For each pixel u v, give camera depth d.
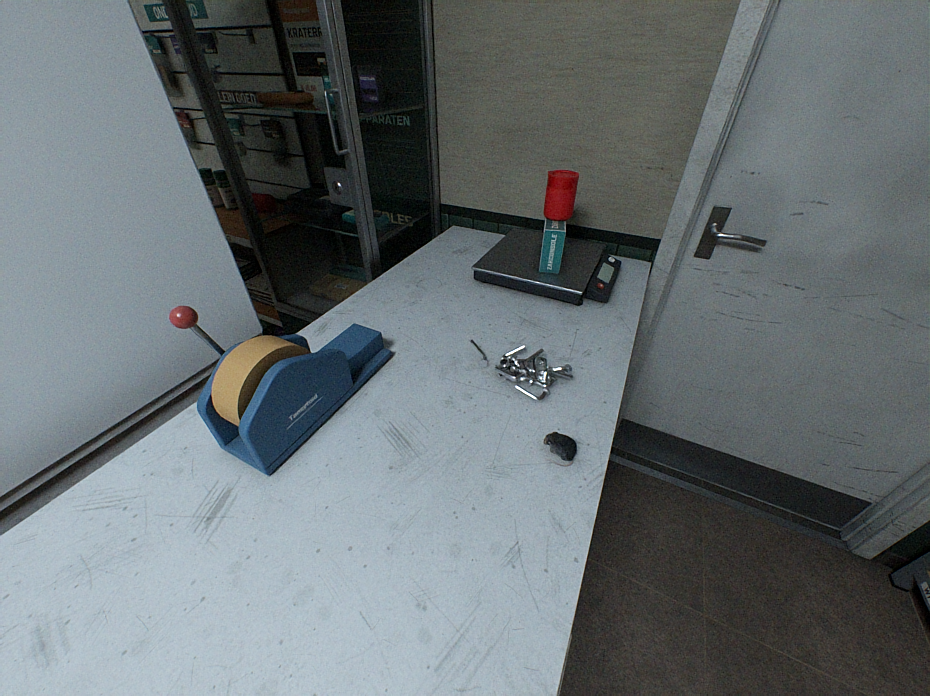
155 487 0.508
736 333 1.142
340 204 0.972
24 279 0.486
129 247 0.577
